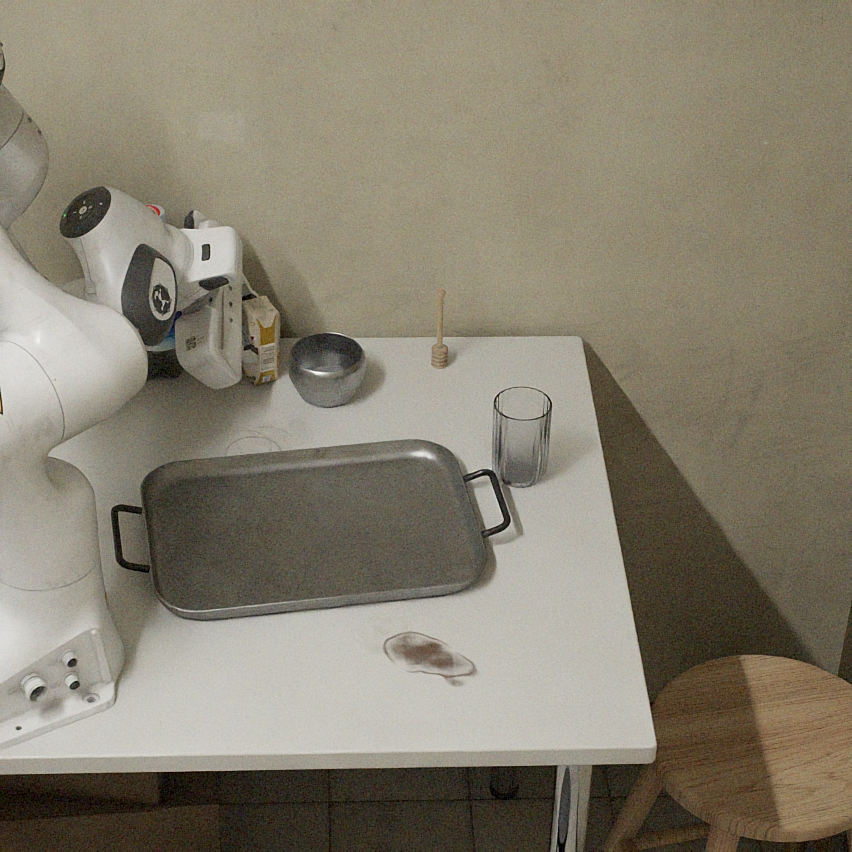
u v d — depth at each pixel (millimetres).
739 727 2542
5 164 2140
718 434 2798
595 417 2541
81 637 2094
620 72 2475
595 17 2432
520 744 2102
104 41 2424
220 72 2453
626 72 2476
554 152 2535
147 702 2138
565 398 2570
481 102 2491
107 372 1980
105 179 2531
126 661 2186
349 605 2262
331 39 2434
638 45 2456
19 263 1960
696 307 2677
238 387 2574
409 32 2433
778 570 2944
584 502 2410
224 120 2491
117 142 2502
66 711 2111
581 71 2473
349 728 2115
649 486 2846
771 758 2502
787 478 2848
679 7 2429
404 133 2511
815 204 2594
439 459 2455
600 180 2561
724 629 3006
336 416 2531
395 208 2572
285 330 2671
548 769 3097
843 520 2896
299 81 2465
